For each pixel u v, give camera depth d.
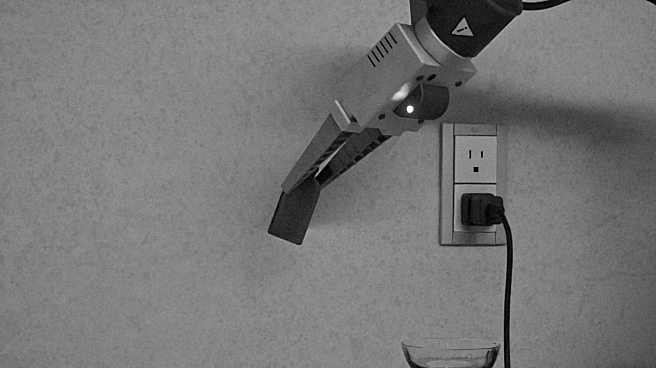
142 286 1.327
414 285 1.407
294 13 1.369
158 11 1.331
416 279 1.407
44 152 1.300
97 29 1.314
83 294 1.311
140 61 1.326
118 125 1.320
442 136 1.409
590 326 1.464
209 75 1.345
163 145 1.332
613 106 1.470
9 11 1.290
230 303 1.352
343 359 1.385
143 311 1.327
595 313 1.465
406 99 1.193
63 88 1.305
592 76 1.463
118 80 1.320
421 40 1.177
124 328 1.322
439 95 1.202
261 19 1.360
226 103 1.350
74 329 1.309
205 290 1.345
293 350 1.370
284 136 1.367
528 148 1.442
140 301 1.326
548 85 1.449
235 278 1.353
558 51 1.452
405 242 1.404
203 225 1.344
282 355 1.367
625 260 1.475
